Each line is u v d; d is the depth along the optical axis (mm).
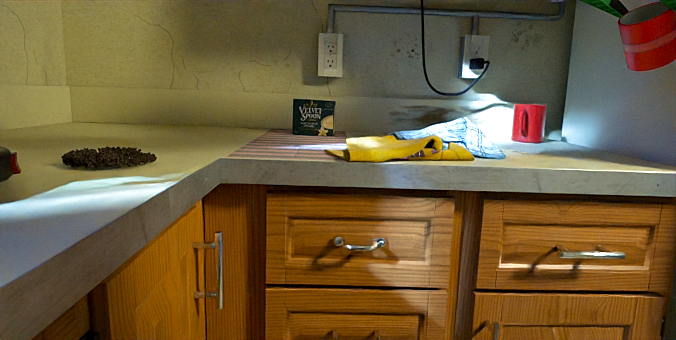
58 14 1200
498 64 1270
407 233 747
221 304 647
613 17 1031
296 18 1232
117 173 545
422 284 761
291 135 1090
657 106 885
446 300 767
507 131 1284
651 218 751
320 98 1252
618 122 1004
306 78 1262
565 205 742
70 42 1227
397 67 1263
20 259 270
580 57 1167
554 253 759
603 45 1067
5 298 234
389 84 1271
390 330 776
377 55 1256
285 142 935
